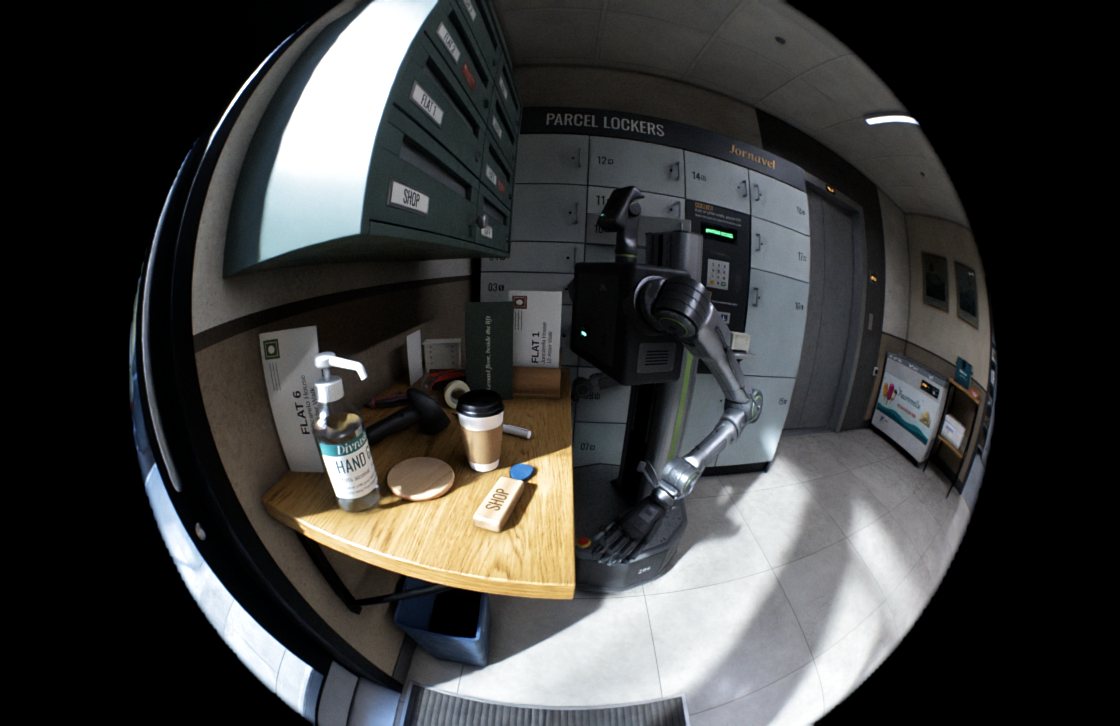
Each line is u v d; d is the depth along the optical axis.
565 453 0.511
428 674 0.532
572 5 0.643
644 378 0.794
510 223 0.811
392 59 0.132
